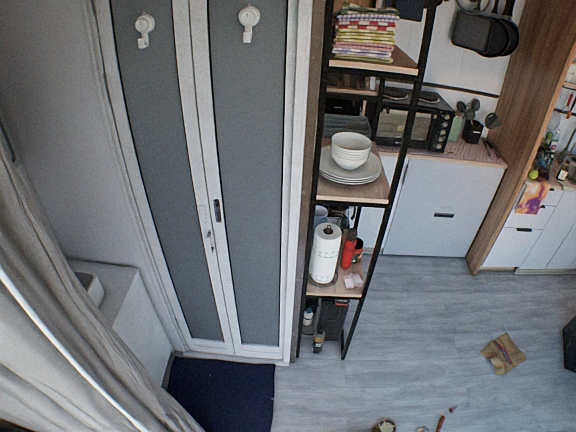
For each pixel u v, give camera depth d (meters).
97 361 0.466
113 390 0.493
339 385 1.802
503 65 1.970
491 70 2.008
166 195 1.190
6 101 0.921
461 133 2.343
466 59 1.986
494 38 1.776
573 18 1.321
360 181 1.184
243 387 1.766
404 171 2.144
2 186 0.303
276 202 1.185
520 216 2.084
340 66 0.888
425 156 2.047
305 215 1.186
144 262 1.405
